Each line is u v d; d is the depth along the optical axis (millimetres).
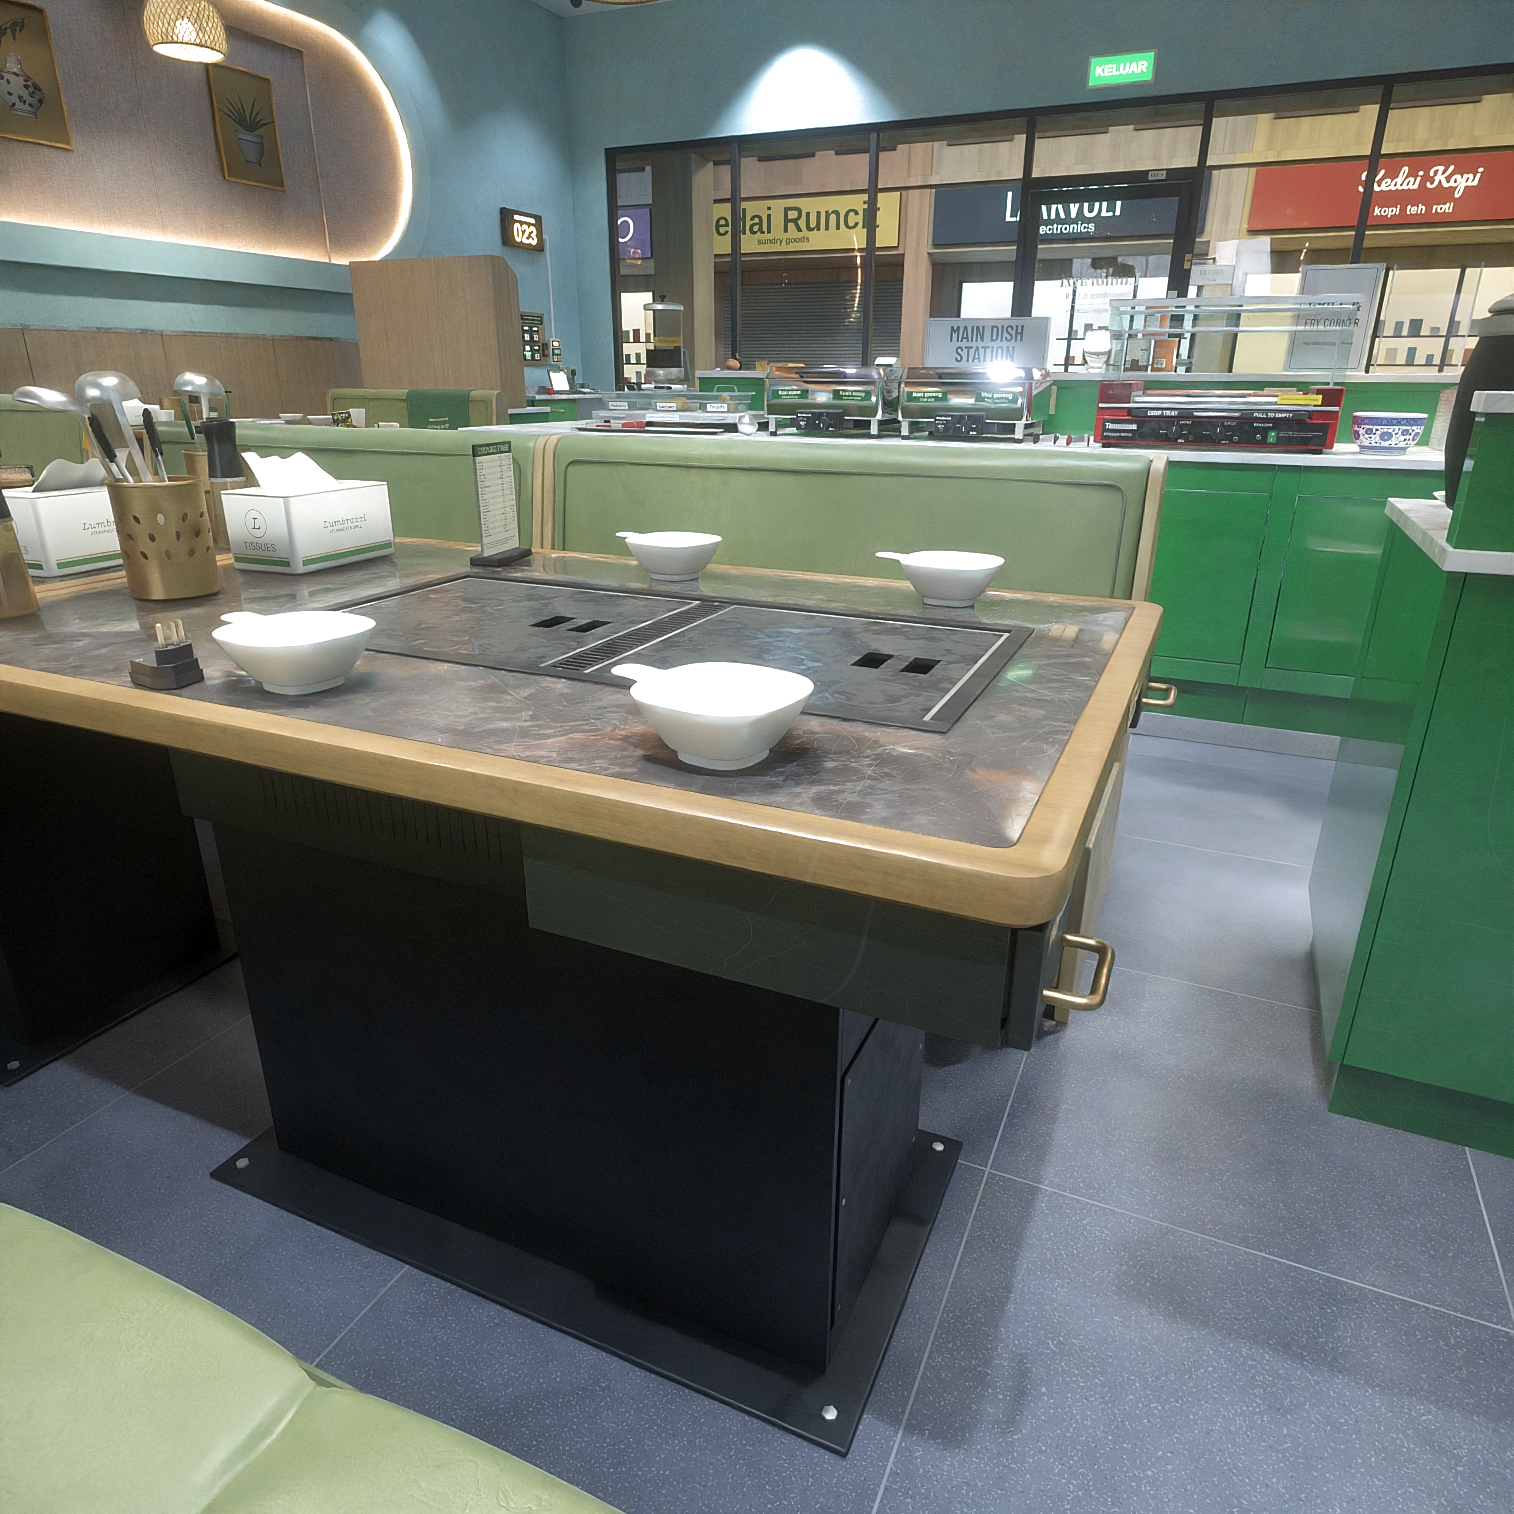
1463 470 1186
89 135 4601
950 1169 1354
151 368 5005
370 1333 1128
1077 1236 1262
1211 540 2773
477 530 2361
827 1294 1035
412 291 5650
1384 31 5570
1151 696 2993
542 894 716
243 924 1246
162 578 1181
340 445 2485
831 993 639
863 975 625
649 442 2151
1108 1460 1001
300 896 1181
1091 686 887
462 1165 1220
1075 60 6196
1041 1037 1642
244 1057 1581
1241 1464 998
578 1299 1160
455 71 6538
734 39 6963
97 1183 1334
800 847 599
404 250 6288
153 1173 1351
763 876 632
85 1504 548
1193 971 1828
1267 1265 1223
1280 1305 1170
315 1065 1280
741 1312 1097
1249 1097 1508
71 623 1085
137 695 844
